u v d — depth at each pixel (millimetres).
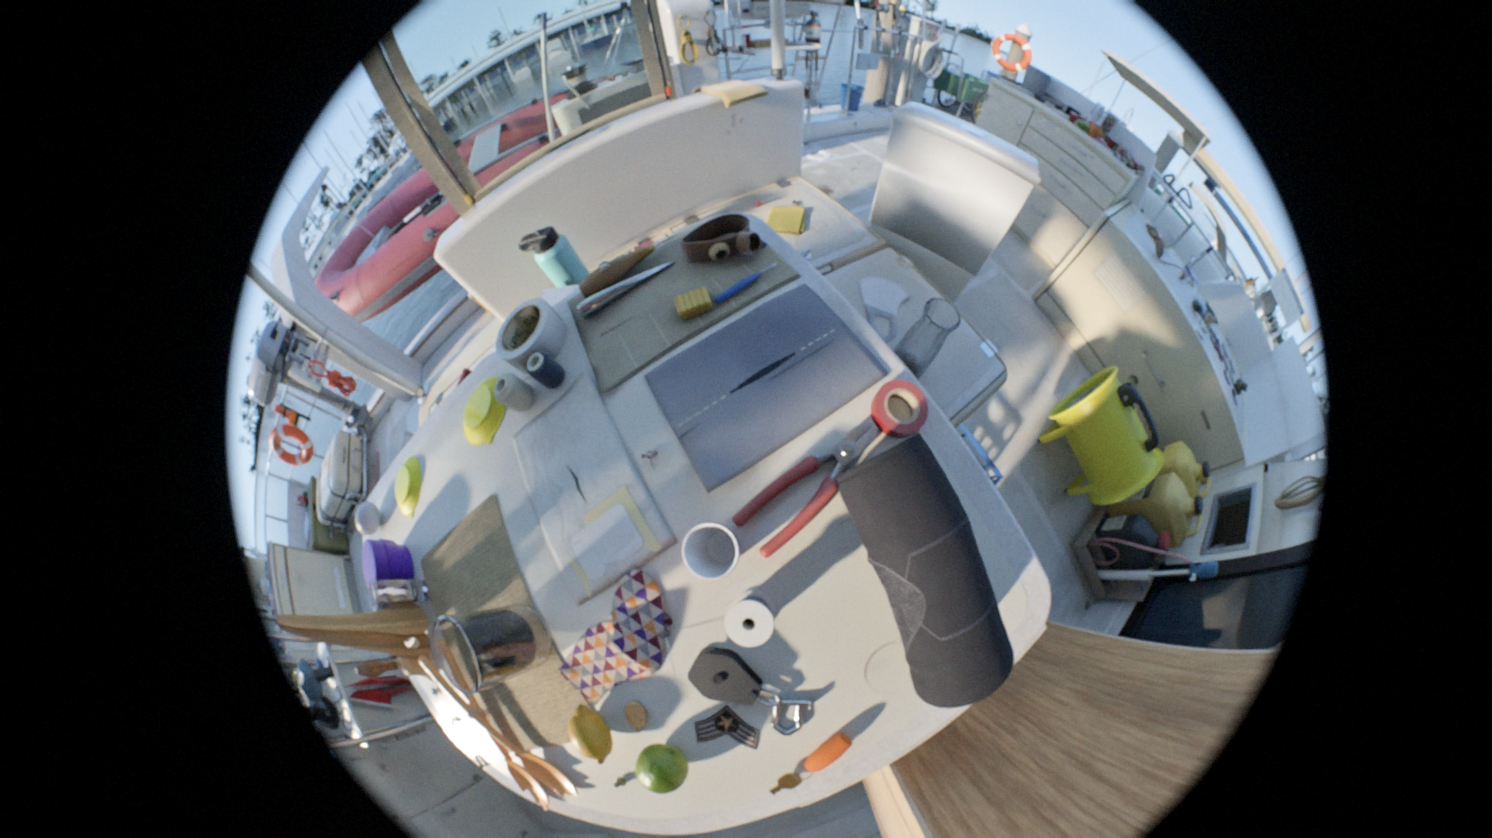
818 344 363
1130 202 816
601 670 251
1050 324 1242
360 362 389
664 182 686
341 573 634
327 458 677
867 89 1932
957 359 663
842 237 788
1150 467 612
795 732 229
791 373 353
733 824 182
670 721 236
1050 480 999
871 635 267
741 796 200
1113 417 699
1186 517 486
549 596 277
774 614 277
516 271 617
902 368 357
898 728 229
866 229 804
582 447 332
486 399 338
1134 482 646
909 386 329
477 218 431
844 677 254
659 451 330
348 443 847
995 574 279
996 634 187
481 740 185
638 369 360
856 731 231
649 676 254
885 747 221
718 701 246
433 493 311
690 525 306
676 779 177
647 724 233
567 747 209
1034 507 972
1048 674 385
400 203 914
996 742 272
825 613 276
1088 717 204
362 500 888
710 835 554
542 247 512
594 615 273
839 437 332
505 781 160
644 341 370
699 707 243
